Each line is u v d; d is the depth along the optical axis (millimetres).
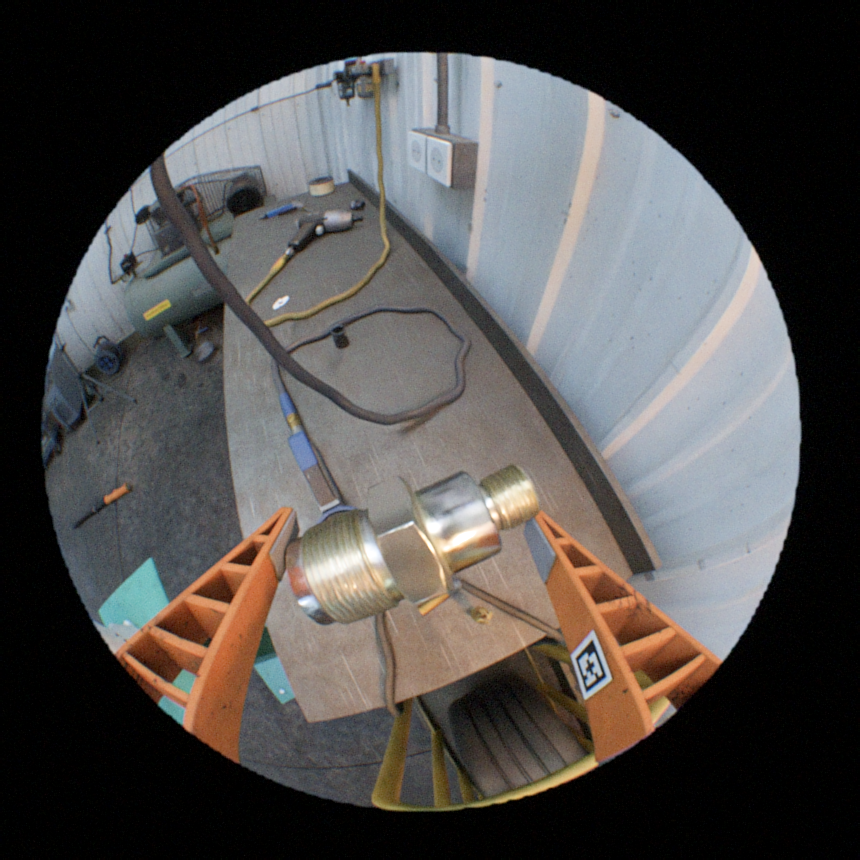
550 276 405
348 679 321
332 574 76
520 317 551
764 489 182
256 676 947
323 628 354
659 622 52
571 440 440
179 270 1319
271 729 815
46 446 1159
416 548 74
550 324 479
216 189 1347
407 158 647
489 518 80
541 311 466
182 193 1151
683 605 328
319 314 624
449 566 80
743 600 193
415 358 559
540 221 387
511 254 491
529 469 457
